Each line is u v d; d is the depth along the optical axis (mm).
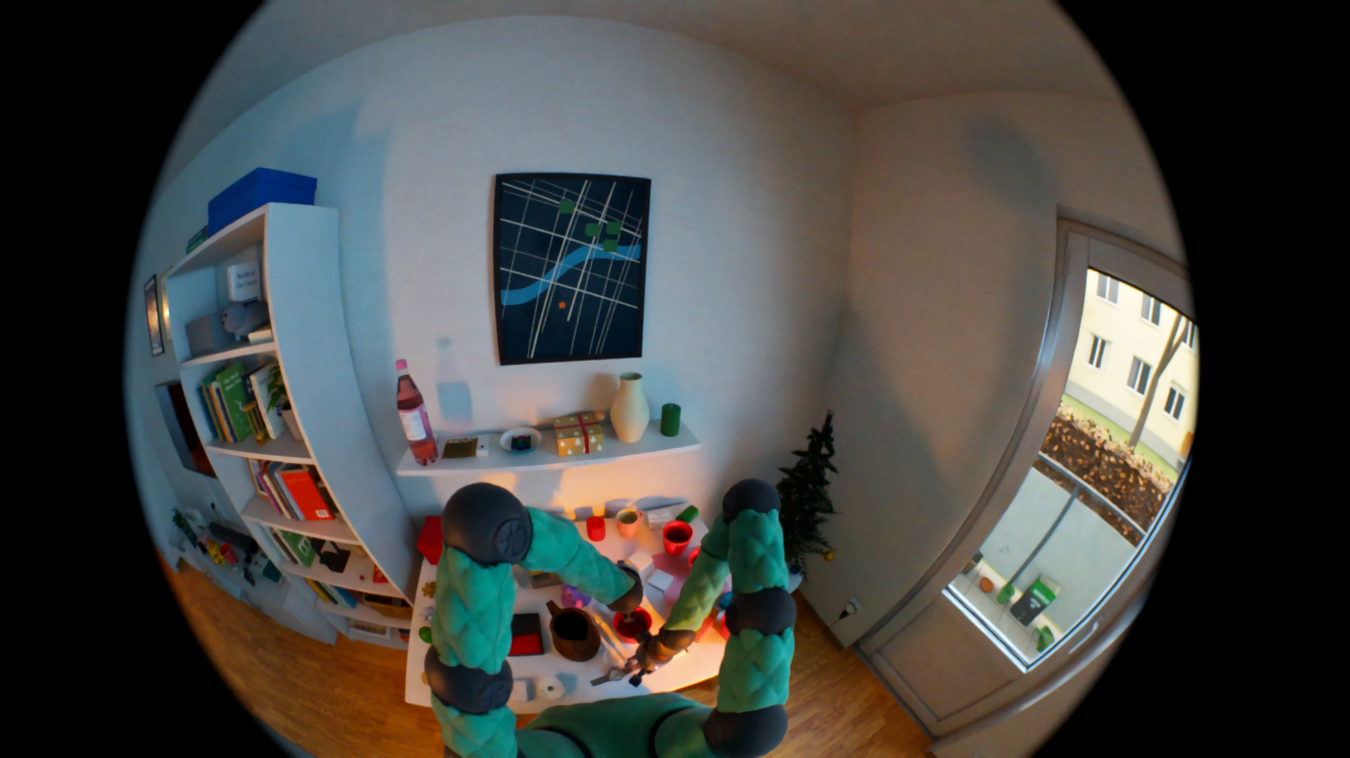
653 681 531
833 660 942
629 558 929
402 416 606
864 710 603
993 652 298
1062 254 310
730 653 287
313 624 438
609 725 287
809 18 408
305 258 368
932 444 783
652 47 602
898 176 784
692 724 241
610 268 814
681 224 848
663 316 932
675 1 439
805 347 1178
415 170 540
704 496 1285
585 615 583
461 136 554
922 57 354
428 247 633
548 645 596
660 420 1043
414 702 278
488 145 593
